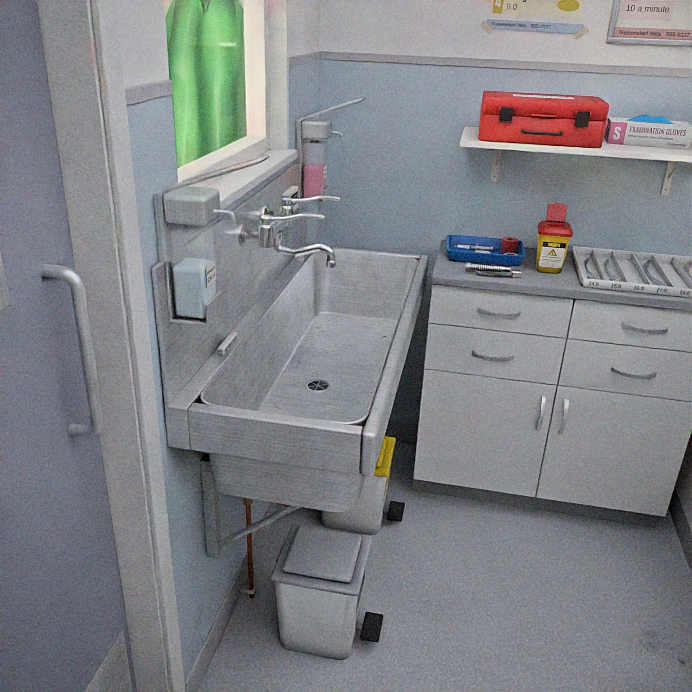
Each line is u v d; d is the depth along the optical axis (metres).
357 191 2.496
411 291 2.020
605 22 2.118
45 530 1.183
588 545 2.377
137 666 1.618
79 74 1.037
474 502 2.567
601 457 2.322
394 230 2.530
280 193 2.010
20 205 1.017
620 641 2.014
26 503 1.120
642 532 2.447
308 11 2.135
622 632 2.044
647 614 2.109
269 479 1.475
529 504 2.539
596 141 2.000
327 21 2.277
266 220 1.674
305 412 1.842
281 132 2.061
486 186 2.396
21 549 1.121
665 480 2.310
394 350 1.663
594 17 2.118
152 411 1.335
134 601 1.522
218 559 1.881
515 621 2.068
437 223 2.487
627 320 2.103
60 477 1.210
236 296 1.732
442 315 2.219
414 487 2.611
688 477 2.398
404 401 2.831
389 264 2.337
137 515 1.407
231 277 1.679
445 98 2.300
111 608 1.465
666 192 2.274
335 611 1.830
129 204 1.150
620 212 2.342
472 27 2.198
